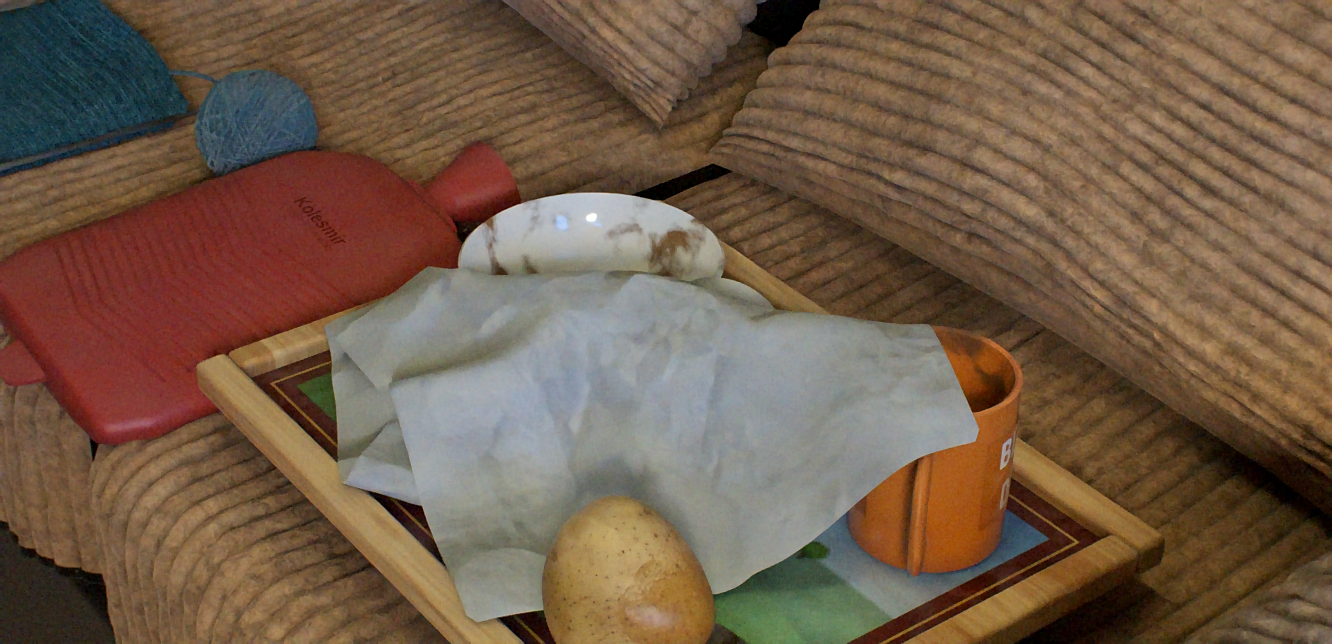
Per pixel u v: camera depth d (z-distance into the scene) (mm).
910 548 1014
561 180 1485
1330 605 822
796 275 1379
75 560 1360
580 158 1504
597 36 1518
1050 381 1289
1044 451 1241
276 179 1393
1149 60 1192
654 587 963
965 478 1036
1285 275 1130
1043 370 1300
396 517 1102
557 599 976
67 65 1587
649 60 1503
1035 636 1105
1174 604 1125
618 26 1506
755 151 1423
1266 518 1175
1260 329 1133
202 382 1202
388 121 1541
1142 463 1218
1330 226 1132
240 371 1196
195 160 1497
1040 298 1260
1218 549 1159
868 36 1329
